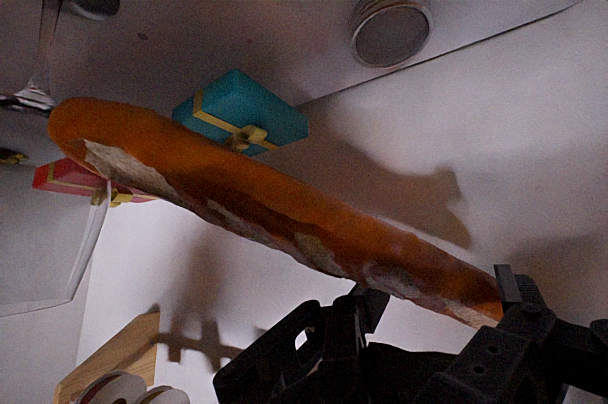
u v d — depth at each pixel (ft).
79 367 1.204
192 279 1.431
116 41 0.786
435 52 0.870
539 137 0.780
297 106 1.266
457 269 0.403
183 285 1.460
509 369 0.208
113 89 1.005
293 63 0.898
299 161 1.204
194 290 1.408
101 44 0.796
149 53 0.833
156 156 0.272
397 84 1.030
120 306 1.734
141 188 0.331
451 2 0.696
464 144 0.876
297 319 0.396
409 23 0.679
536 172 0.769
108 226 2.000
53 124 0.267
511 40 0.859
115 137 0.260
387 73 1.059
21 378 1.653
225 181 0.289
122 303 1.728
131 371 1.353
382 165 1.006
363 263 0.344
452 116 0.909
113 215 1.991
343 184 1.074
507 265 0.398
